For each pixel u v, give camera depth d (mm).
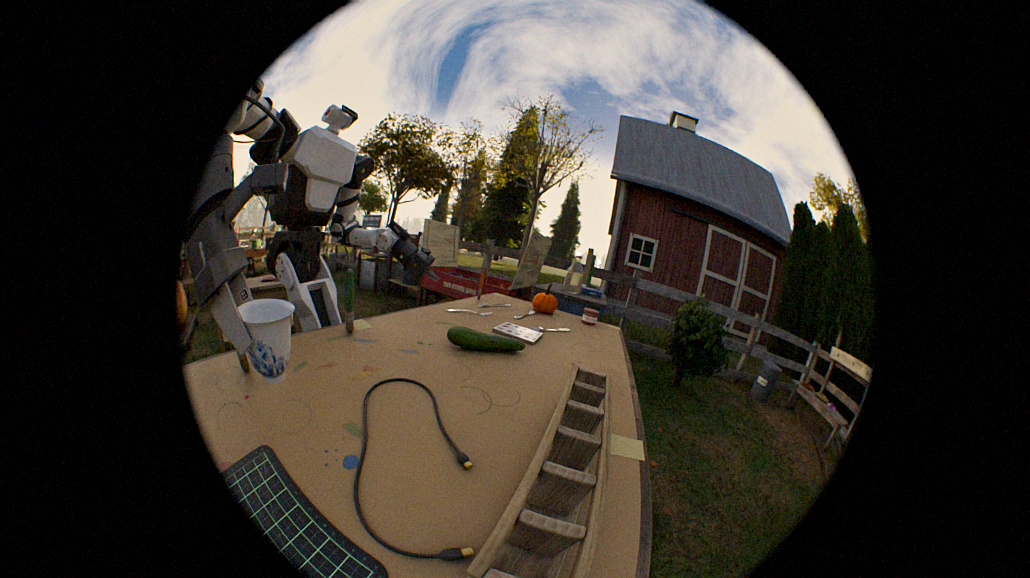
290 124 148
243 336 65
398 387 313
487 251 3341
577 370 342
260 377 149
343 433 178
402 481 157
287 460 86
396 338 474
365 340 416
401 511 120
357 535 67
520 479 206
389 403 269
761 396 1595
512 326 732
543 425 315
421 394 316
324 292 493
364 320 509
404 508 125
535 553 101
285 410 144
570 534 86
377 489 132
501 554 97
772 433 907
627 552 100
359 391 264
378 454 177
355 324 469
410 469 177
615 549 107
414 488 154
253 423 79
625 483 205
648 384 2003
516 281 2117
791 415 1062
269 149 140
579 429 247
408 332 524
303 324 419
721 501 503
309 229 405
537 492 153
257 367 84
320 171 332
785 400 1480
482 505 159
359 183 595
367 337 431
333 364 293
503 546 106
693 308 1725
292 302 379
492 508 158
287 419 134
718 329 1460
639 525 134
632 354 2768
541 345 652
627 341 2798
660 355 2649
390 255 2936
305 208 343
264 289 725
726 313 2218
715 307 2280
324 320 490
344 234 636
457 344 502
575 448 193
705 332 1521
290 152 217
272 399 139
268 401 130
